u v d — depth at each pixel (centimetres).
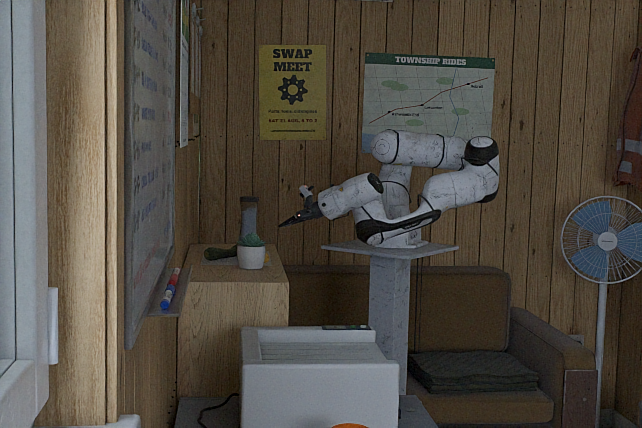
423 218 255.4
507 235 405.5
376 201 256.9
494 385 327.3
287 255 395.1
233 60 383.3
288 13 383.7
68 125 91.4
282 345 211.7
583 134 404.4
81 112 91.4
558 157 404.0
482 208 402.6
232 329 228.6
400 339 292.7
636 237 363.5
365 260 399.4
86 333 93.9
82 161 92.0
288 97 387.4
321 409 184.9
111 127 92.7
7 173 82.6
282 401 183.8
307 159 391.4
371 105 391.8
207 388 229.6
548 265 409.1
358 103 392.3
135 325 109.7
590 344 415.6
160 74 146.9
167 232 168.6
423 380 333.4
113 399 95.8
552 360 332.8
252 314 228.8
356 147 393.4
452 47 393.3
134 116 107.3
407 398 226.8
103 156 92.1
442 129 396.5
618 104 404.4
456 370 331.6
